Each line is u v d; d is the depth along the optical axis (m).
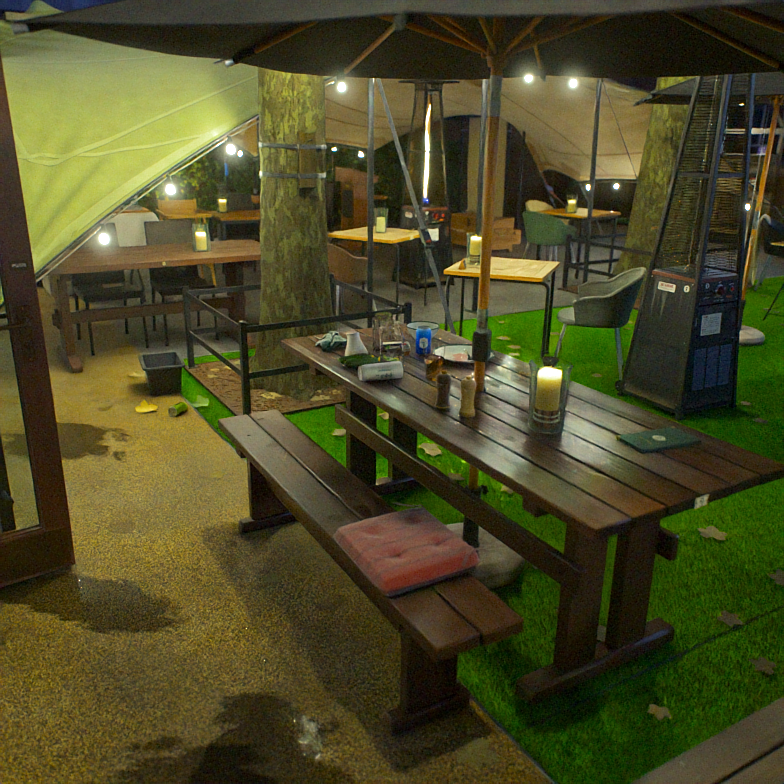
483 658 2.574
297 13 1.749
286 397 4.940
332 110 11.332
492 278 5.277
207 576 3.000
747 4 1.399
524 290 8.379
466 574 2.231
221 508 3.528
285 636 2.656
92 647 2.594
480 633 1.987
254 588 2.926
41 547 2.944
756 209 6.166
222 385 5.147
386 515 2.425
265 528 3.359
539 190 15.481
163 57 6.087
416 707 2.254
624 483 2.123
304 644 2.617
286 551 3.181
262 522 3.337
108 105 5.068
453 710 2.335
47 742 2.204
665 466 2.233
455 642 1.942
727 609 2.858
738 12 2.234
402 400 2.735
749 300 8.014
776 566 3.143
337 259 6.371
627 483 2.121
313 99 4.525
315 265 4.860
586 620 2.387
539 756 2.187
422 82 7.898
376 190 13.567
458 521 3.460
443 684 2.284
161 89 5.428
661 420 2.586
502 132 12.604
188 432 4.389
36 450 2.832
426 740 2.221
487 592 2.147
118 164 4.587
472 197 13.617
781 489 3.833
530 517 3.495
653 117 7.559
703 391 4.749
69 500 3.587
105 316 5.677
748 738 1.659
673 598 2.917
